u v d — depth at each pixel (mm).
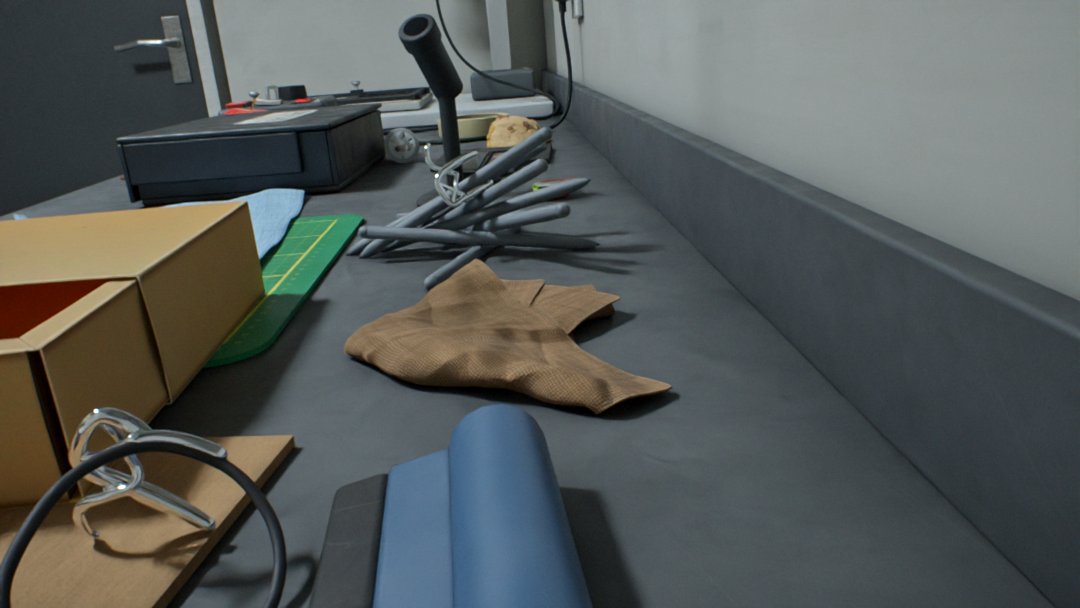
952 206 215
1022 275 188
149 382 277
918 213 233
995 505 180
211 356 333
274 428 271
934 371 201
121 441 191
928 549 185
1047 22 173
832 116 288
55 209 764
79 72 1867
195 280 322
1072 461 153
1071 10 165
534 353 300
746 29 377
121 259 294
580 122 1041
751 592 175
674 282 396
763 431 244
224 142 710
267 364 329
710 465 227
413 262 472
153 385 280
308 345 347
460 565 158
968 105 204
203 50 1808
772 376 281
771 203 314
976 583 172
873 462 222
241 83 1834
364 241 495
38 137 1905
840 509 202
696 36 471
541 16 1828
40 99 1879
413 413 274
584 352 310
